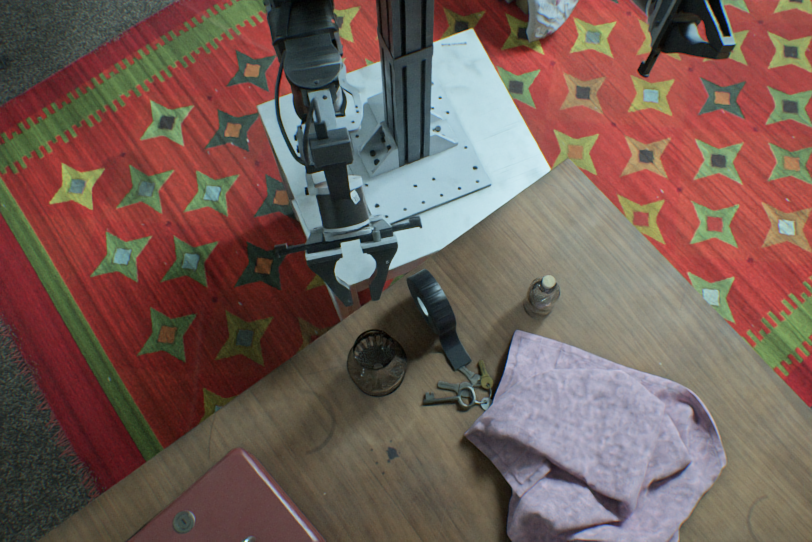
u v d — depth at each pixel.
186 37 2.097
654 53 0.894
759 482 0.964
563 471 0.948
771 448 0.979
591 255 1.073
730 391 1.005
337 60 0.887
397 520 0.950
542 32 2.001
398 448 0.981
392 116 1.281
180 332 1.801
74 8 2.138
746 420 0.991
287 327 1.804
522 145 1.435
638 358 1.021
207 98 2.028
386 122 1.354
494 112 1.461
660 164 1.951
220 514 0.885
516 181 1.409
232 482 0.898
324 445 0.983
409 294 1.054
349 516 0.952
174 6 2.134
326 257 0.913
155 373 1.767
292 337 1.796
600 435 0.956
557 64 2.060
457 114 1.460
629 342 1.029
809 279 1.840
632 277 1.061
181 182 1.941
